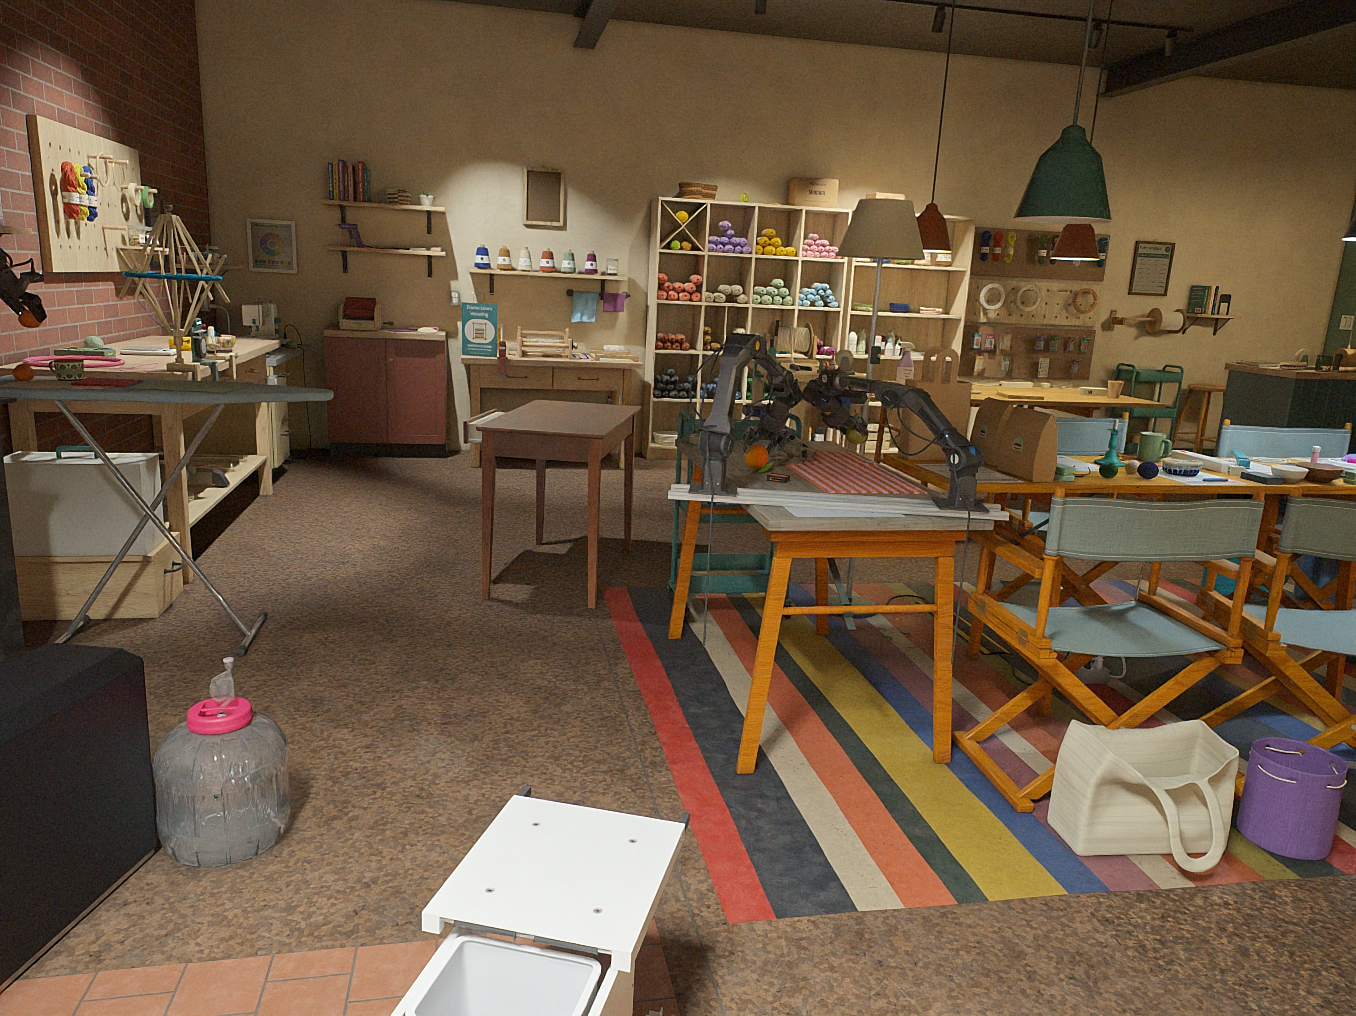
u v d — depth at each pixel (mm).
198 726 2147
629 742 2826
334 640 3478
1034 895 2209
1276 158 7929
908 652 3636
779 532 2511
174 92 5793
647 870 1547
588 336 7180
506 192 6837
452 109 6648
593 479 3822
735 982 1887
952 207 7495
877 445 6117
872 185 7334
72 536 3488
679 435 3920
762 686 2625
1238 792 2705
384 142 6613
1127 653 2533
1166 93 7619
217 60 6315
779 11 6323
